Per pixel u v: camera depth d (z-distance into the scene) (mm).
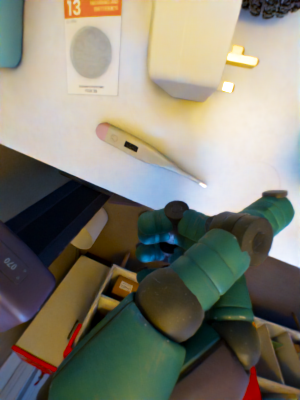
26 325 1114
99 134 166
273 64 116
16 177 631
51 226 477
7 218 655
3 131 204
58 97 167
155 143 168
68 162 201
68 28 134
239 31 111
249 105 133
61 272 1462
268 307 1504
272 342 1203
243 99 132
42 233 444
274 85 122
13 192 642
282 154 143
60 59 149
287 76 117
